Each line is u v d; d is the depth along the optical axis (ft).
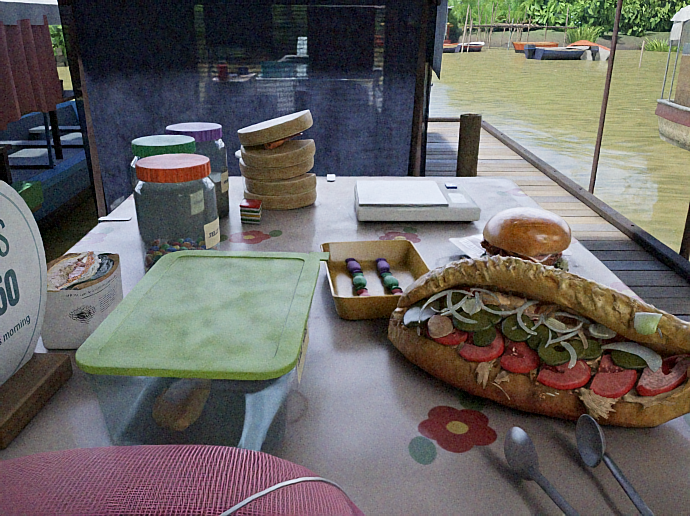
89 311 2.135
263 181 3.722
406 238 3.302
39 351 2.161
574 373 1.739
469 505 1.489
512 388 1.789
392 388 1.963
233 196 4.056
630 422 1.719
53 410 1.835
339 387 1.968
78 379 1.995
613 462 1.521
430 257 3.042
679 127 28.031
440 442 1.713
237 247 3.162
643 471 1.602
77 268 2.256
